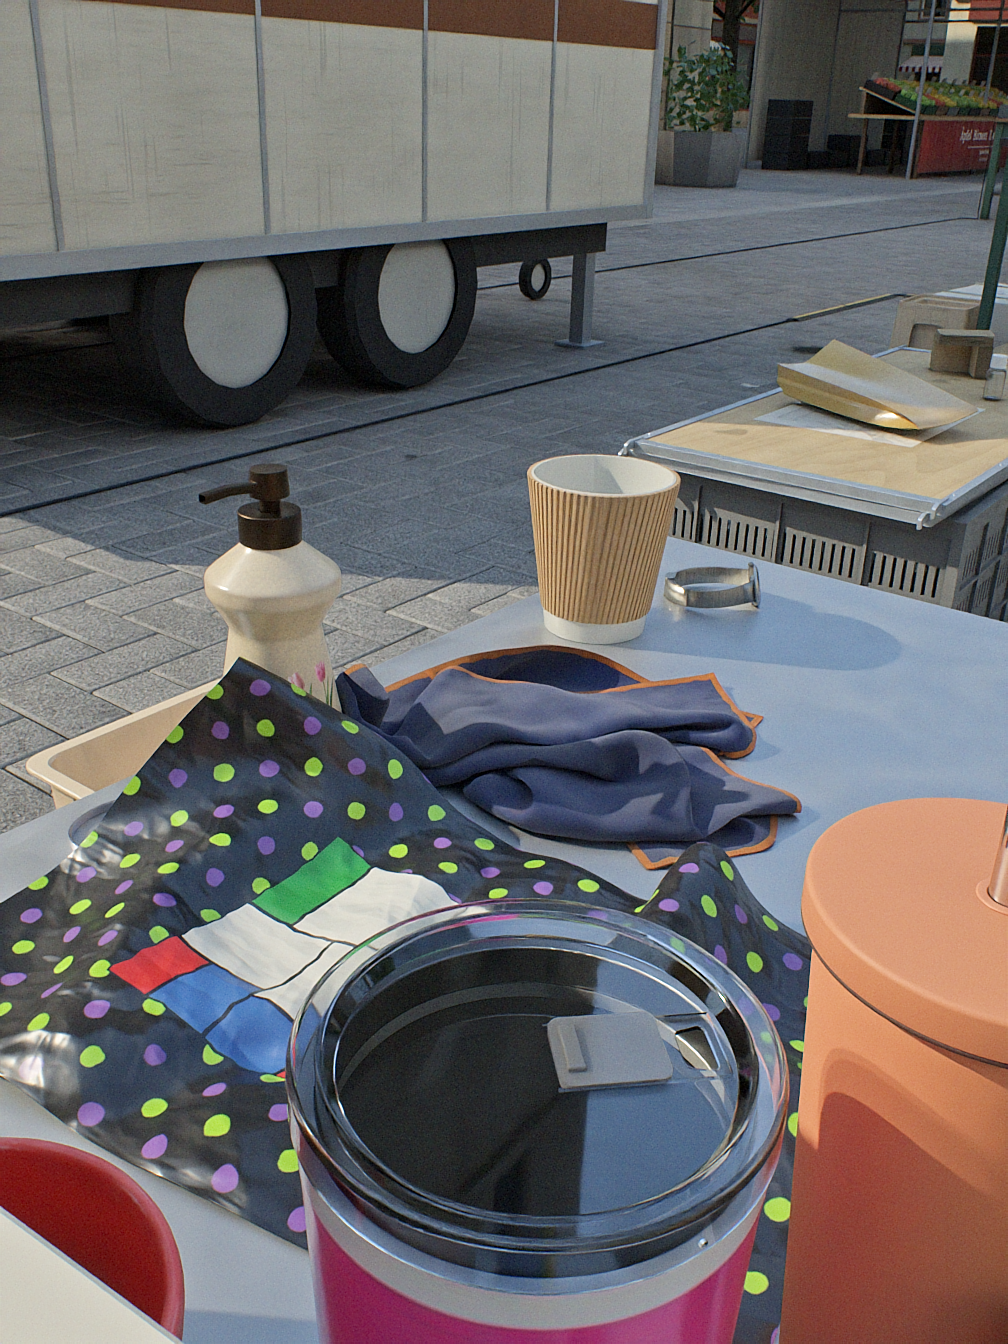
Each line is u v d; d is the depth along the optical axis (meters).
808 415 2.335
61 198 2.793
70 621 2.193
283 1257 0.403
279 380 3.504
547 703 0.730
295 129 3.254
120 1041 0.471
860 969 0.261
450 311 4.015
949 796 0.686
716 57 13.548
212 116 3.044
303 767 0.612
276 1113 0.445
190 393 3.273
